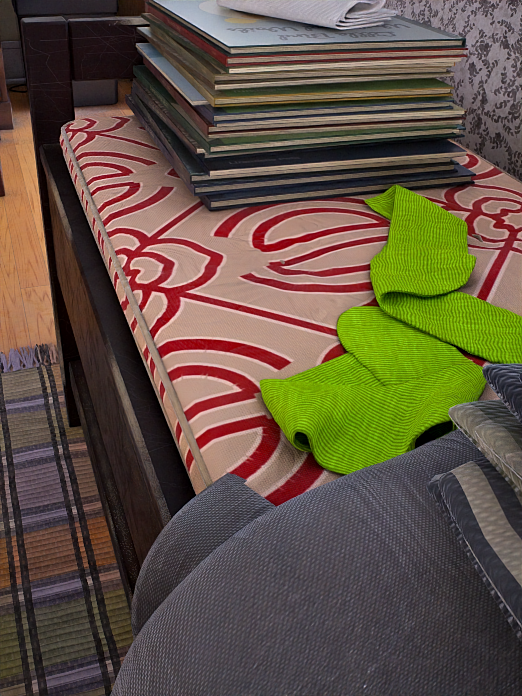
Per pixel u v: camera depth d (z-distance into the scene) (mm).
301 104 632
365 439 400
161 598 356
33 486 1020
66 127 821
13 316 1382
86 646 824
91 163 726
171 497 425
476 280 546
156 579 357
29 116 2328
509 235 630
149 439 464
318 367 450
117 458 624
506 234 632
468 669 276
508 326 490
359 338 472
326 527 301
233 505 360
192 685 281
